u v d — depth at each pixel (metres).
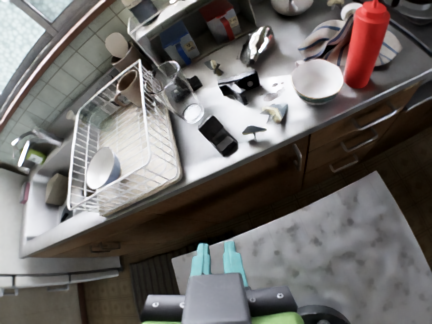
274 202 1.003
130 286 1.277
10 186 0.832
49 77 0.581
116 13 0.493
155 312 0.096
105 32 0.532
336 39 0.346
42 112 0.691
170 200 0.513
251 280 0.385
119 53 0.554
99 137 0.629
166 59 0.639
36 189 0.871
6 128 0.670
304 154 0.498
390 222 0.307
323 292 0.319
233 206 0.789
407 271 0.262
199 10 0.507
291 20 0.474
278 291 0.104
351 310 0.283
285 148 0.427
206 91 0.503
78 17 0.490
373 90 0.320
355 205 0.350
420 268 0.251
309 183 0.860
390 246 0.293
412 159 0.819
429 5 0.297
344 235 0.340
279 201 1.078
